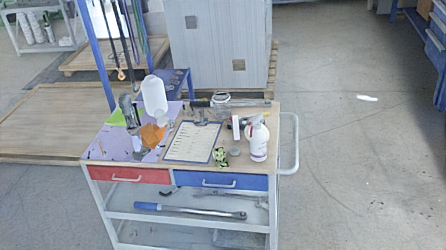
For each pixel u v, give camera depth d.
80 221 2.658
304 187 2.607
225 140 1.792
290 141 3.043
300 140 3.035
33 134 3.481
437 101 3.125
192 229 2.204
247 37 3.320
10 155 3.362
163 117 2.001
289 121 3.270
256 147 1.586
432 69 3.621
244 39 3.338
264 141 1.576
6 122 3.747
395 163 2.667
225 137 1.812
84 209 2.751
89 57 4.677
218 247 2.080
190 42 3.482
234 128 1.712
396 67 3.752
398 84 3.494
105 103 3.767
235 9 3.202
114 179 1.784
